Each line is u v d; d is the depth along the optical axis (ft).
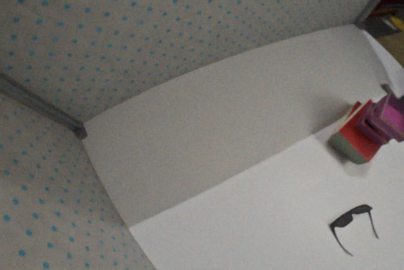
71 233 0.992
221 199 1.795
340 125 1.797
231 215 1.765
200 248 1.699
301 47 2.188
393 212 1.758
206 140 1.909
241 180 1.832
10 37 0.732
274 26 1.867
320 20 2.036
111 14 0.996
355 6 1.913
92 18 0.953
